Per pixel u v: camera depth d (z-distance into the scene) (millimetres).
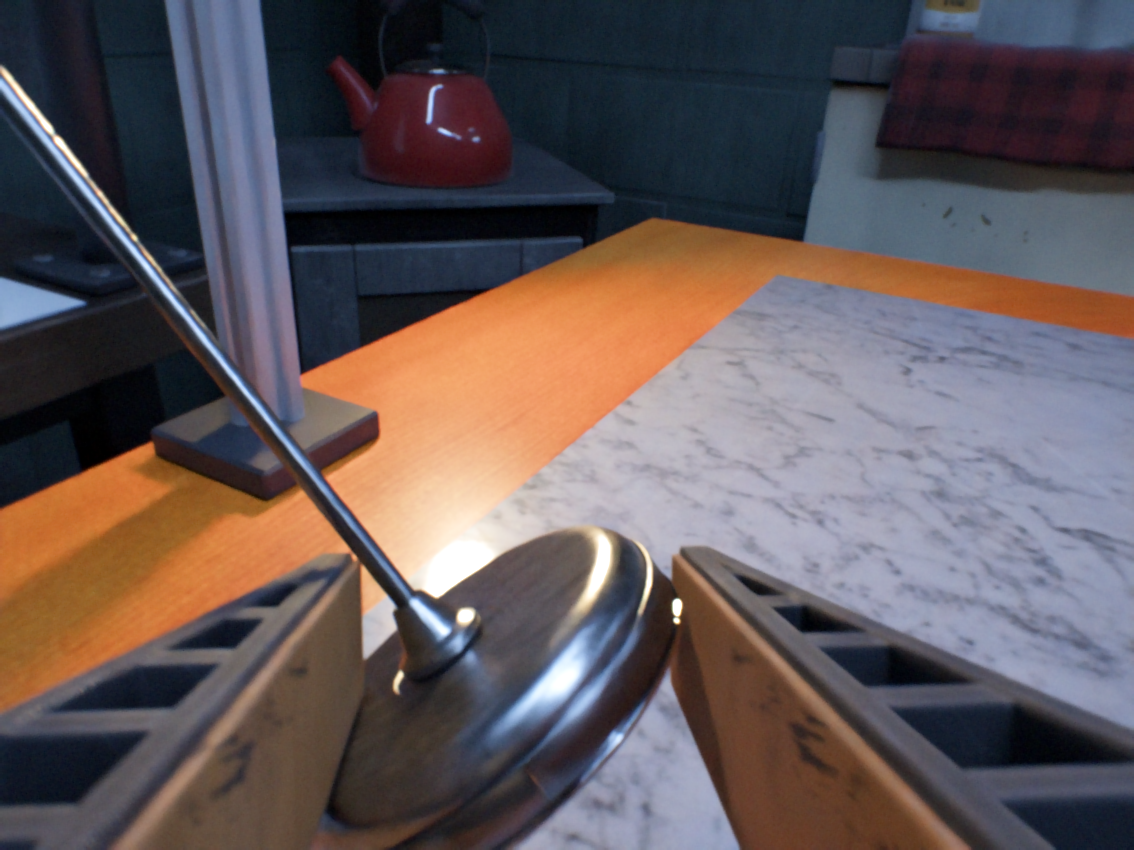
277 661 67
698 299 508
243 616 77
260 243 285
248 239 275
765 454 331
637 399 372
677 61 1351
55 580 244
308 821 76
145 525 271
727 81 1327
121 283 434
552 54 1446
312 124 1493
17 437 448
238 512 280
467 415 353
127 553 257
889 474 320
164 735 50
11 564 250
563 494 297
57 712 56
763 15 1265
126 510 278
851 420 362
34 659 216
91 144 424
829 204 856
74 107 414
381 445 326
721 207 1409
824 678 60
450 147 976
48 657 216
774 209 1367
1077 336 473
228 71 252
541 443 333
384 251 964
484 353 416
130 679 63
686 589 99
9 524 268
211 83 252
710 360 418
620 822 179
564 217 1030
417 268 984
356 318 990
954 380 407
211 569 252
